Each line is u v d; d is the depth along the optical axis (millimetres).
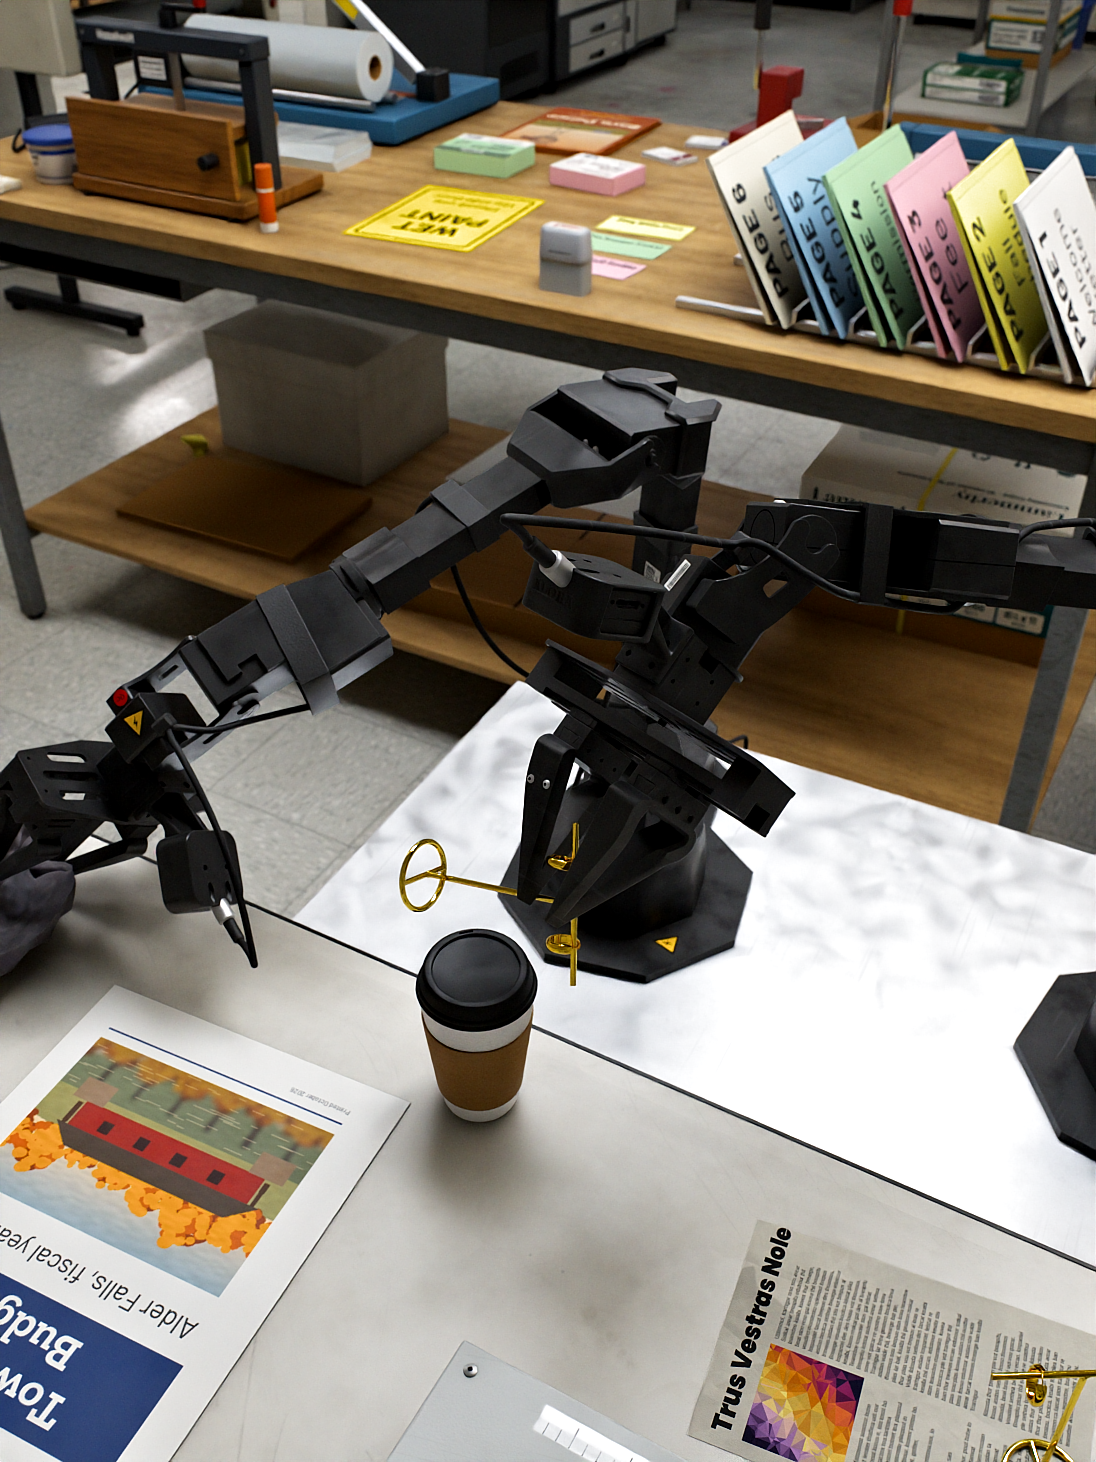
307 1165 775
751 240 1737
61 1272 722
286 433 2958
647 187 2306
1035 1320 702
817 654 2411
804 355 1723
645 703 655
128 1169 772
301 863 2307
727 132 2596
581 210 2204
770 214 1789
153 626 2891
